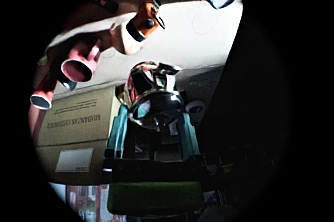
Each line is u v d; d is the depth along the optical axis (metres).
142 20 0.169
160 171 0.117
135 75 0.187
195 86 0.528
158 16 0.168
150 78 0.181
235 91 1.844
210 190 2.071
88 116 0.406
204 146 2.353
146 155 0.934
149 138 1.062
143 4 0.188
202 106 0.631
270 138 2.415
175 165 0.125
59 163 0.318
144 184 0.106
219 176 2.415
